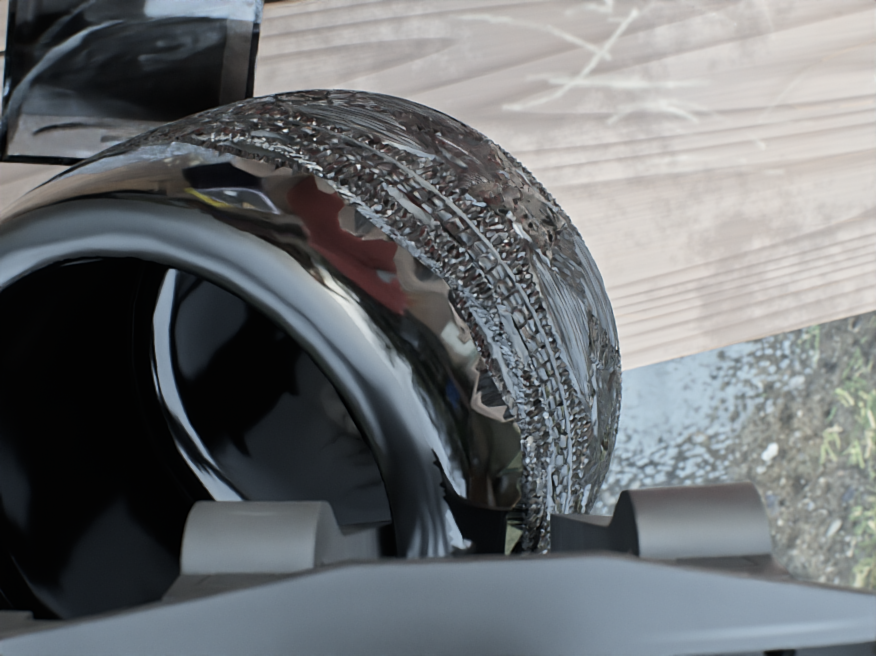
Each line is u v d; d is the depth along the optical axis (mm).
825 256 537
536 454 244
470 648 137
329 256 220
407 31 461
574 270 289
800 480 1529
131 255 225
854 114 518
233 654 138
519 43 473
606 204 503
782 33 498
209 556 177
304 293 215
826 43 504
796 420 1496
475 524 223
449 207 257
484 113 479
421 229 243
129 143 259
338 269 219
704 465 1483
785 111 510
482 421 227
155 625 138
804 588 135
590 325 286
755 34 495
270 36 449
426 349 221
